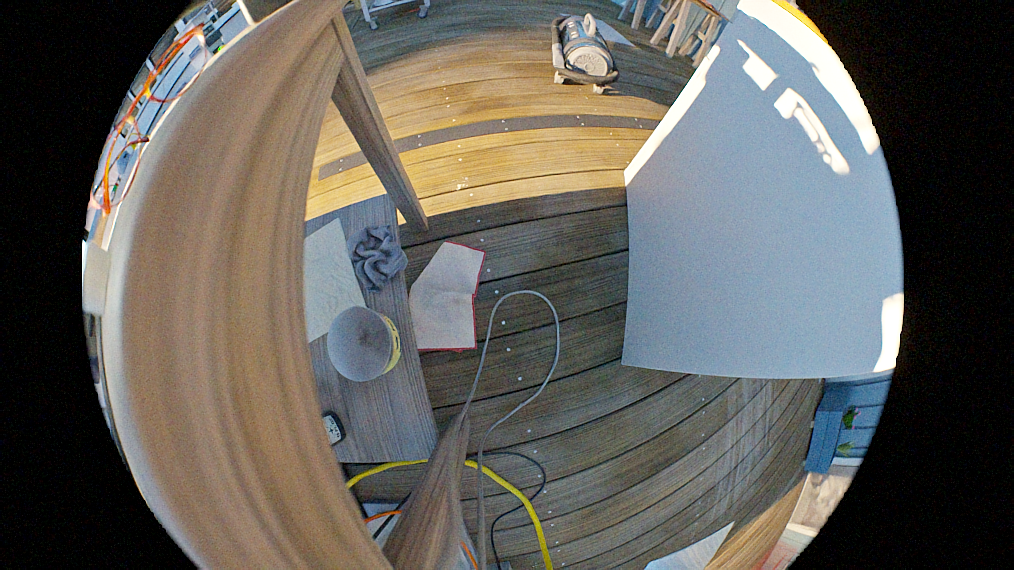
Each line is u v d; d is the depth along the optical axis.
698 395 0.575
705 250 0.350
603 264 0.664
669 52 1.049
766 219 0.203
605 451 0.543
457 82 0.841
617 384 0.589
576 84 0.863
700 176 0.361
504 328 0.619
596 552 0.442
